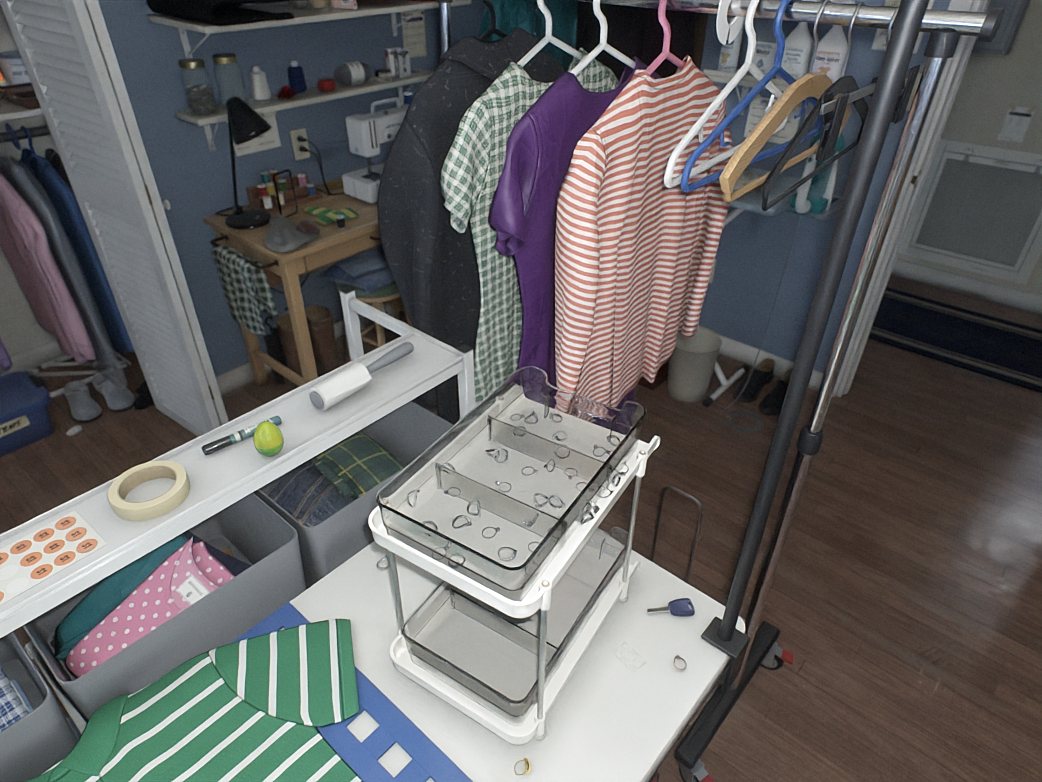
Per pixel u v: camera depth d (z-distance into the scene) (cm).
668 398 291.4
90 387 296.2
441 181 122.7
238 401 288.3
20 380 270.0
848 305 108.8
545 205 121.7
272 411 119.4
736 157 90.4
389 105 301.7
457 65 127.7
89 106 195.8
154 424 275.4
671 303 150.2
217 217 256.9
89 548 93.9
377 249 284.0
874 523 233.0
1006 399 292.0
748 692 182.7
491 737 97.8
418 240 134.3
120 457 259.0
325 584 119.6
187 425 267.6
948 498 243.1
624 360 142.7
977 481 250.4
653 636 111.4
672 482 248.8
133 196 204.0
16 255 271.7
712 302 313.8
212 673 104.6
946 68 219.7
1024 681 186.5
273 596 121.1
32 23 193.1
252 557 143.6
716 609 115.7
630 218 121.3
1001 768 168.0
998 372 307.5
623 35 269.7
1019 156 332.2
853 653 192.6
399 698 102.6
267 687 102.9
